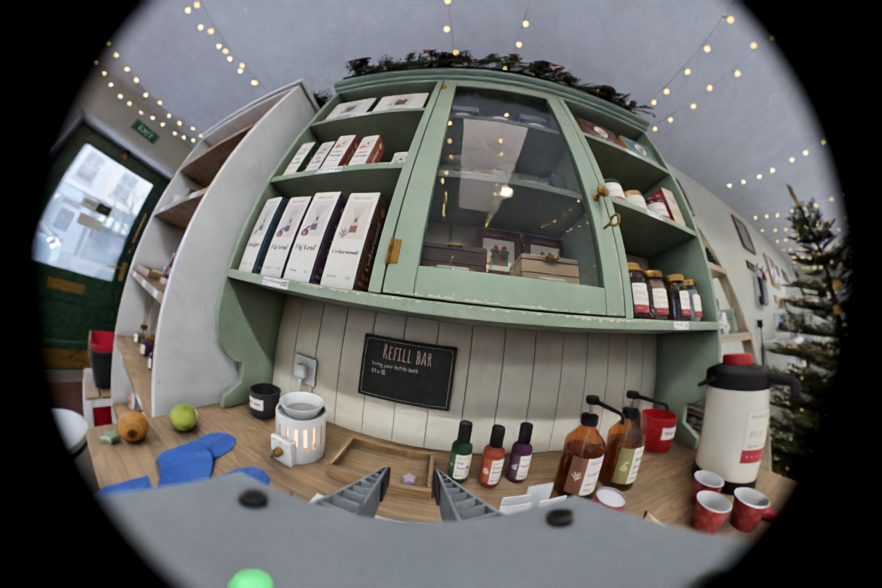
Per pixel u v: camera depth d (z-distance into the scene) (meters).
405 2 0.326
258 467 0.164
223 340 0.283
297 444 0.226
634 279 0.282
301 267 0.307
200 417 0.180
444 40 0.495
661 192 0.363
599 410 0.376
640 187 0.466
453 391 0.422
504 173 0.600
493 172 0.602
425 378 0.426
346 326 0.475
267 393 0.360
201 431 0.153
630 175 0.441
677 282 0.300
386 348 0.449
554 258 0.320
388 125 0.469
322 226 0.330
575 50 0.405
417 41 0.503
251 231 0.352
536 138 0.446
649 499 0.114
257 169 0.364
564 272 0.320
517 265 0.360
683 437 0.206
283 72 0.538
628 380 0.390
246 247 0.333
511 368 0.431
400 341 0.453
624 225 0.372
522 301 0.261
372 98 0.498
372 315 0.481
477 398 0.414
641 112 0.524
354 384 0.431
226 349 0.289
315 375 0.434
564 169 0.473
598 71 0.450
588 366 0.416
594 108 0.438
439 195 0.425
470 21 0.399
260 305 0.404
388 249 0.285
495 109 0.561
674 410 0.270
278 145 0.406
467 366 0.438
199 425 0.161
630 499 0.134
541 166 0.544
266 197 0.376
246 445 0.194
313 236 0.324
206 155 0.356
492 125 0.438
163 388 0.138
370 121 0.452
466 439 0.298
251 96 0.606
